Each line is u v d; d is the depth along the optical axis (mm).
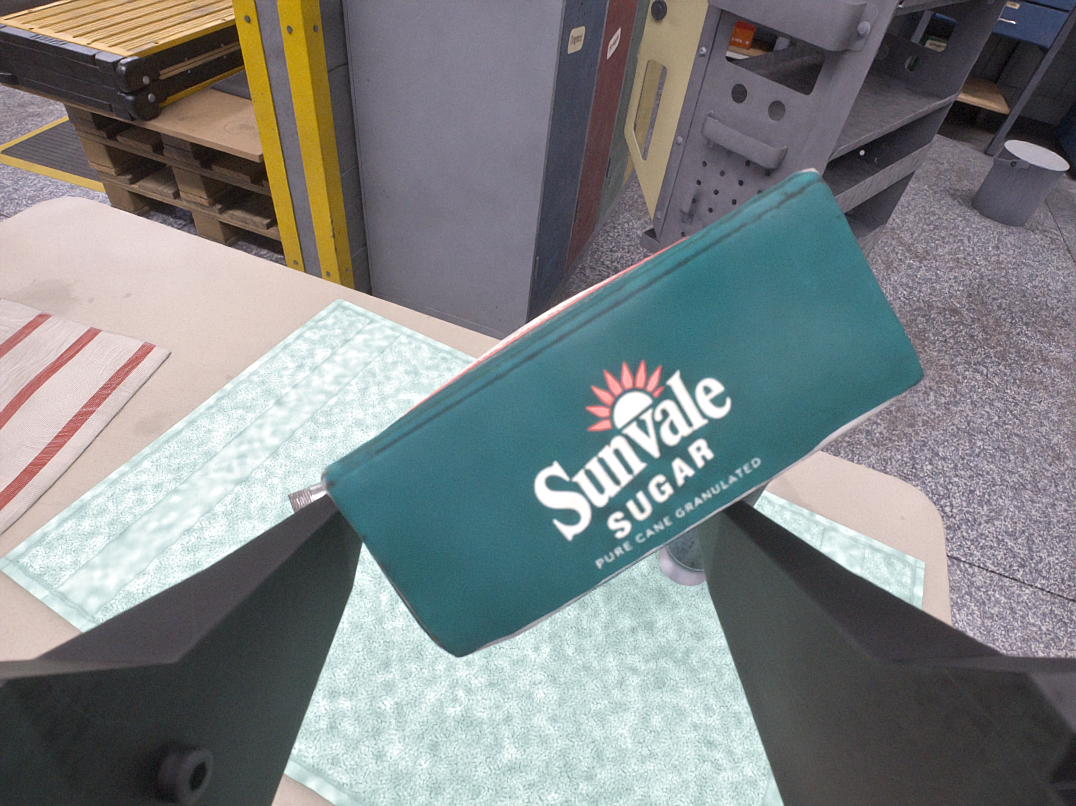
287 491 469
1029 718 51
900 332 95
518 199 1339
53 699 52
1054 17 2758
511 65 1153
